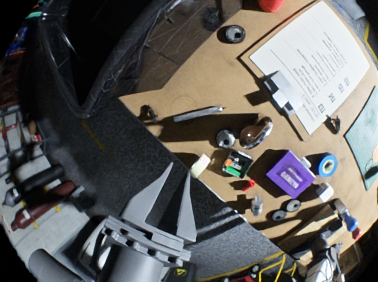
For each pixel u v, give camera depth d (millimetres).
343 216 244
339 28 176
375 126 208
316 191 300
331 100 241
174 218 137
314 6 180
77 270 1050
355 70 197
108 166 1489
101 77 118
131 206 112
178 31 171
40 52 1421
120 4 282
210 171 361
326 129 266
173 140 362
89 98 128
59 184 1810
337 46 197
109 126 1336
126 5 281
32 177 1288
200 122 334
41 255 52
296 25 216
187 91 322
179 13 135
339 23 169
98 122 1363
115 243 107
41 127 1815
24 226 766
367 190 251
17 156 1289
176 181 1311
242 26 253
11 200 746
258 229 378
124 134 1313
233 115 313
